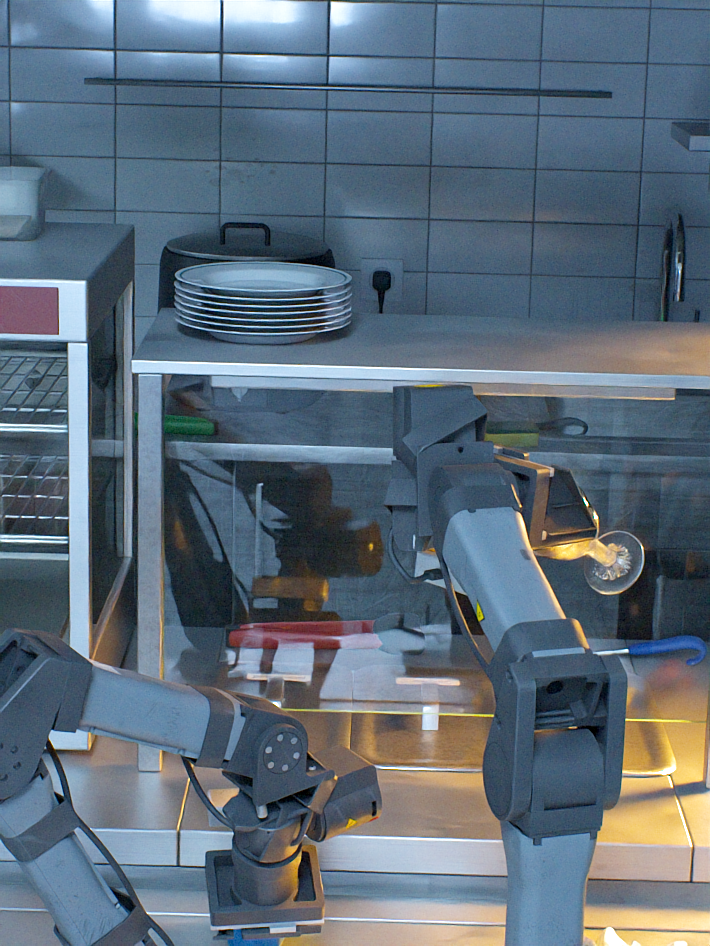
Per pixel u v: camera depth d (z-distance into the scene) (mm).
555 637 1594
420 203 4217
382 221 4227
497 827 2185
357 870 2165
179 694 1782
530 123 4176
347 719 2455
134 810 2203
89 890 1774
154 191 4220
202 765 1800
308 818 1853
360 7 4128
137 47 4154
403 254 4242
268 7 4131
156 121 4187
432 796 2258
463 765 2330
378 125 4182
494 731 1597
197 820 2183
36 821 1733
